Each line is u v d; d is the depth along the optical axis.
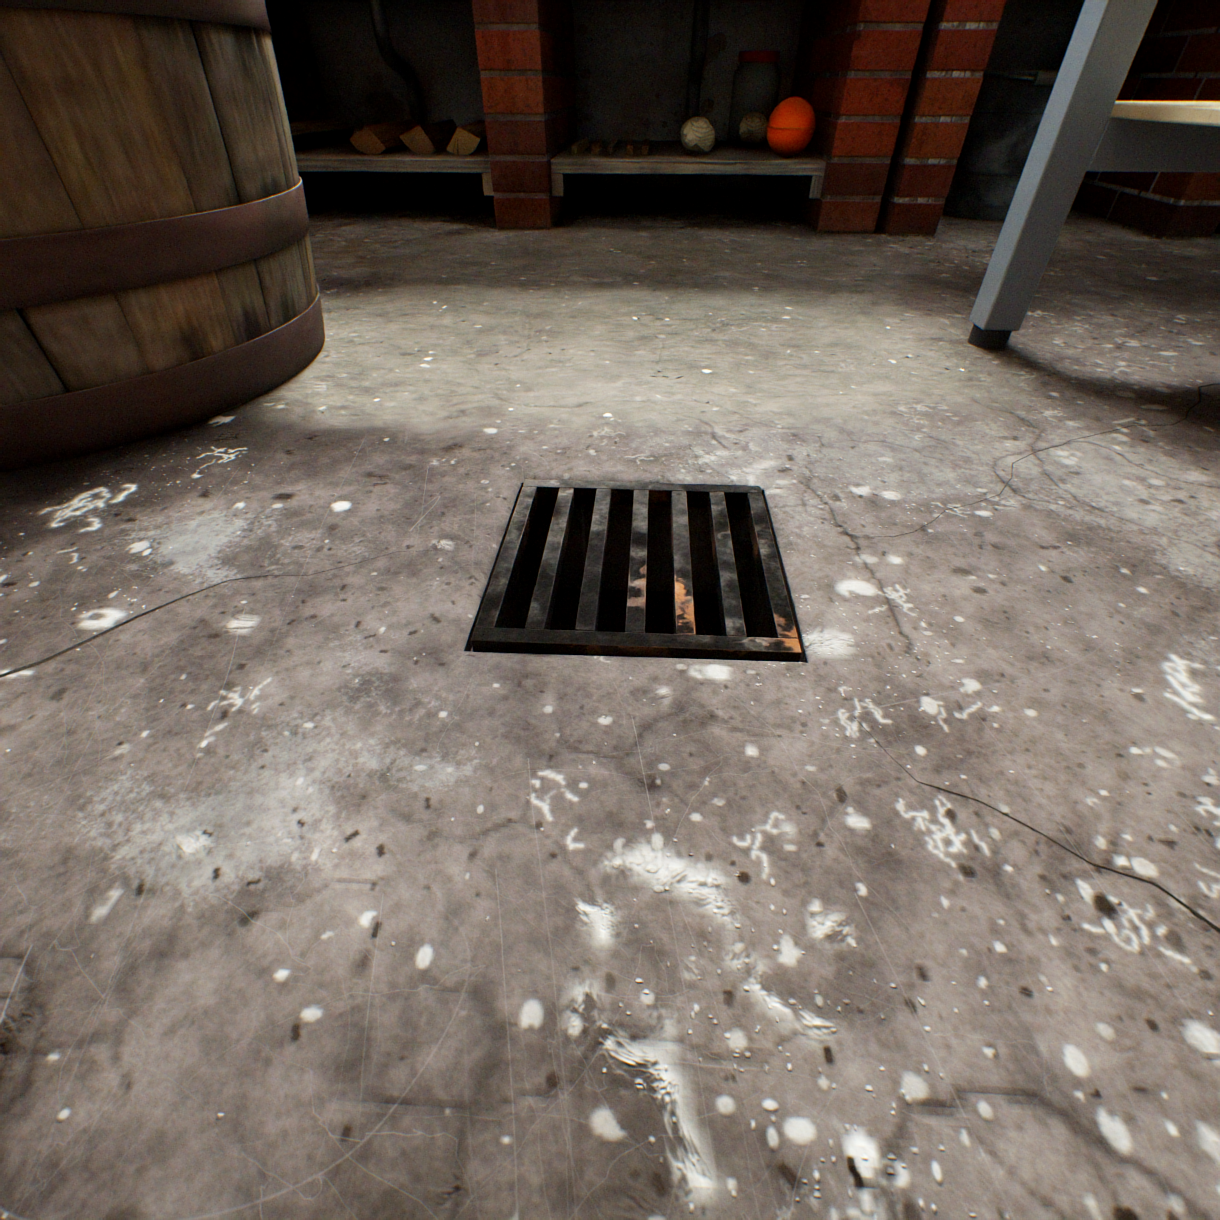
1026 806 0.278
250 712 0.316
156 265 0.494
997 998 0.219
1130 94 1.356
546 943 0.232
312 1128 0.191
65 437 0.513
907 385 0.657
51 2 0.388
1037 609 0.381
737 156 1.328
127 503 0.471
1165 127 0.602
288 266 0.627
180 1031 0.210
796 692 0.329
